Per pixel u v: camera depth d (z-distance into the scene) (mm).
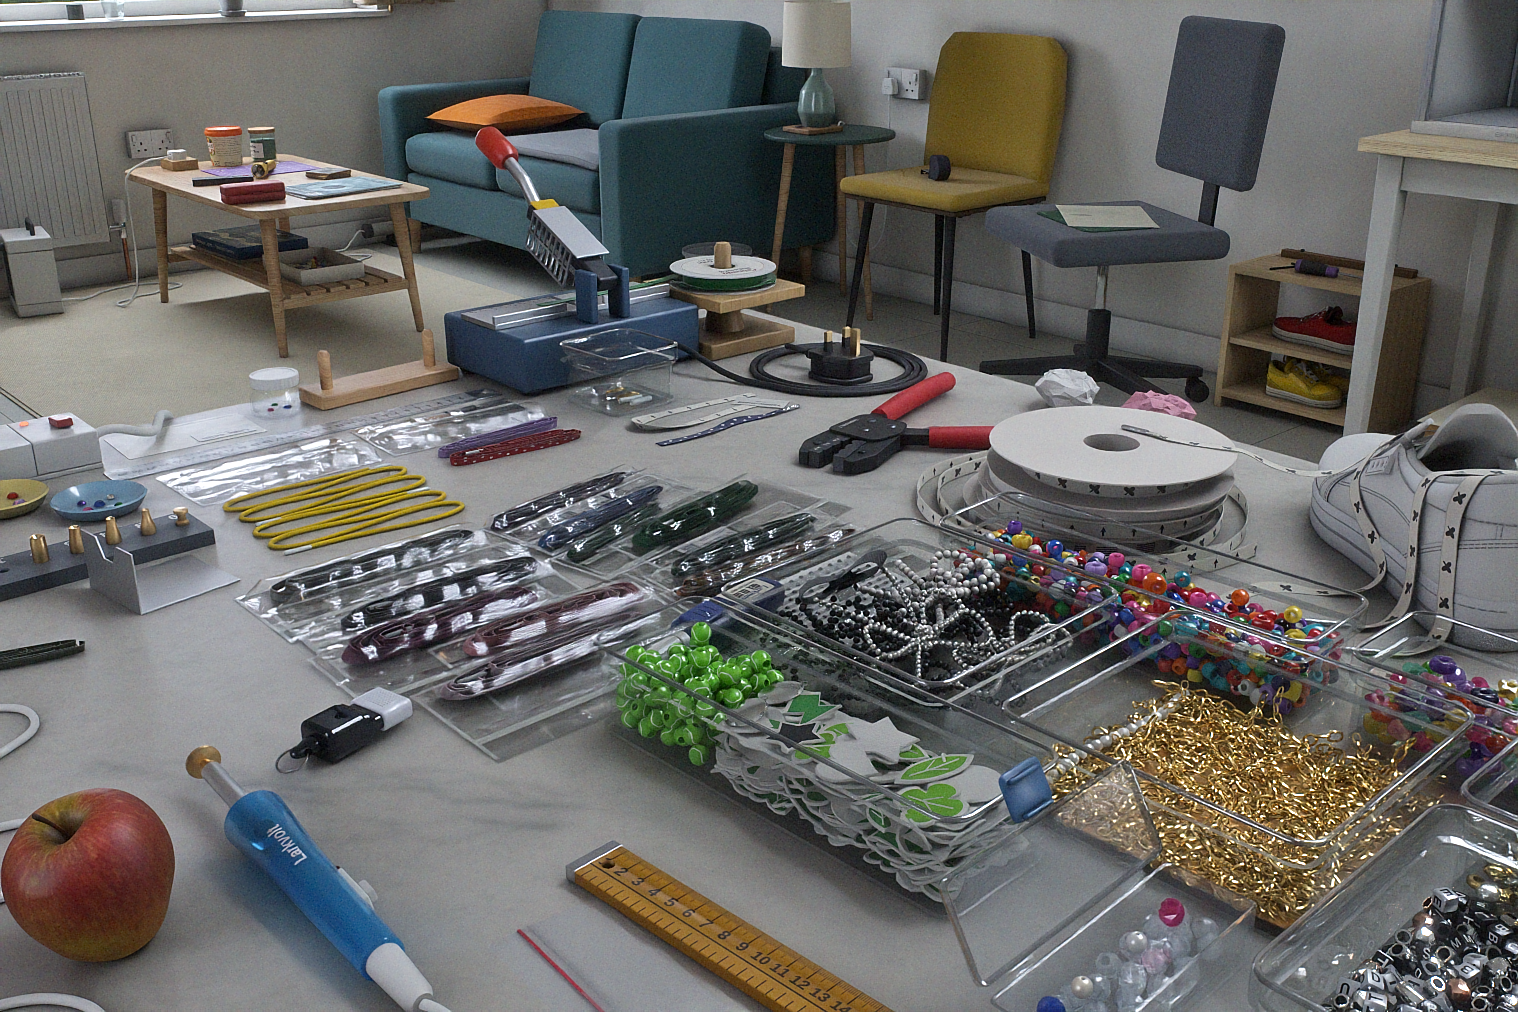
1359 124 3583
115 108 4970
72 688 779
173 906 605
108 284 5069
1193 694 741
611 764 707
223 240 4618
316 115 5436
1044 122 4145
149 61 5002
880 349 1382
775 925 593
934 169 4178
